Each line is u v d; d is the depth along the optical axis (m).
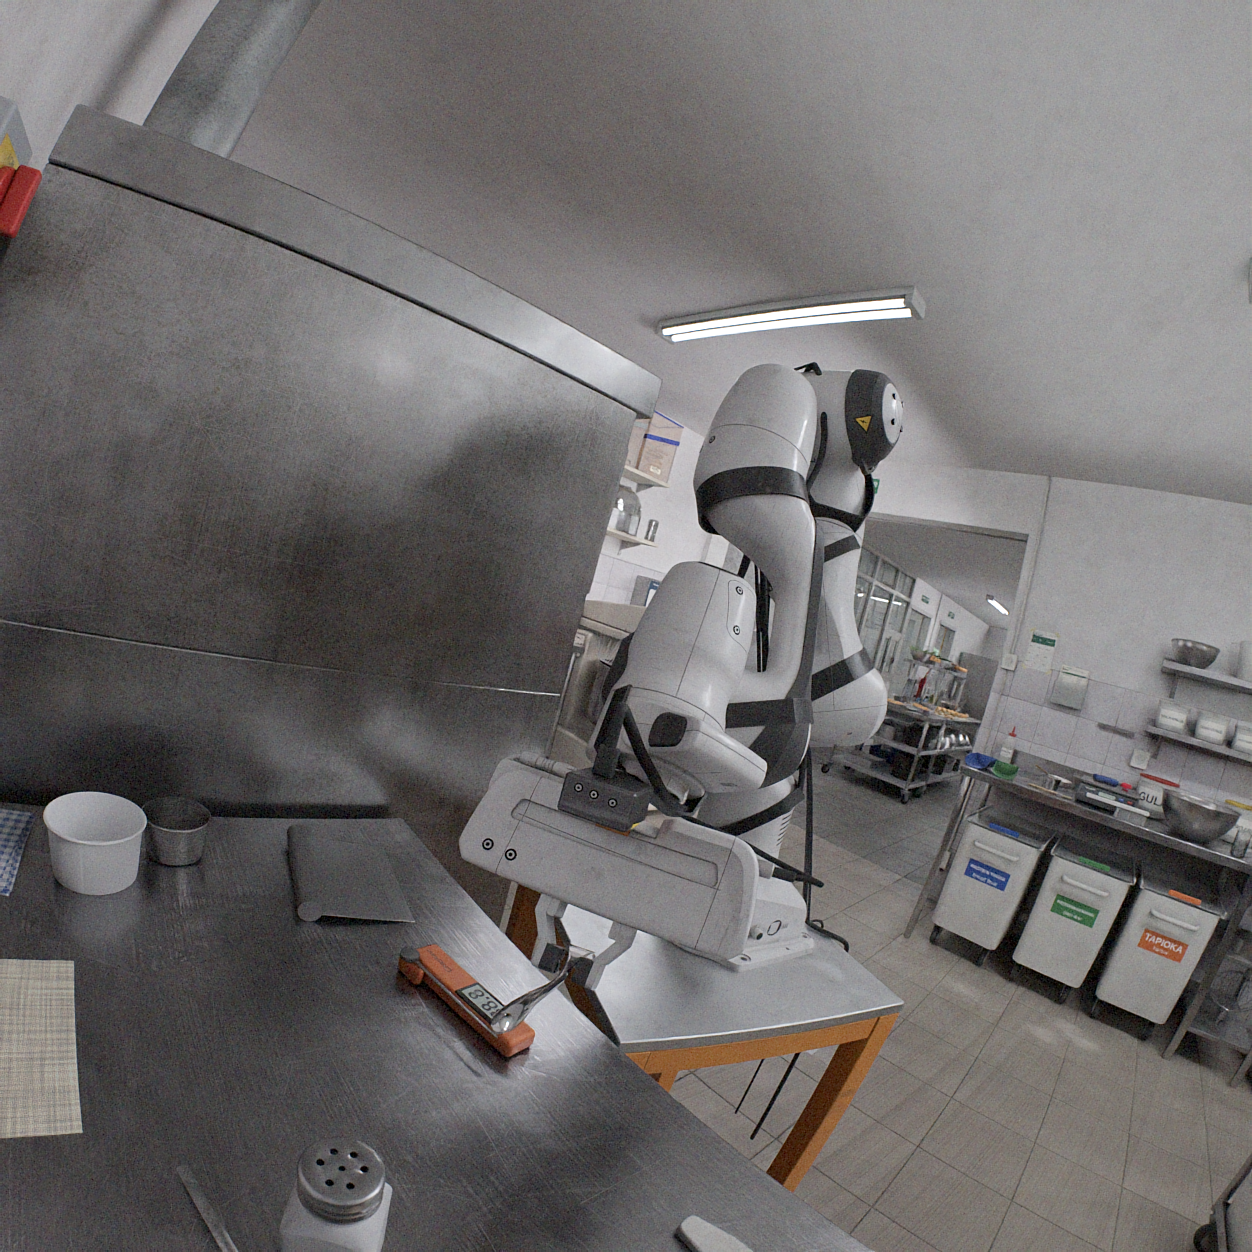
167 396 0.506
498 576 0.814
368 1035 0.376
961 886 2.334
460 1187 0.268
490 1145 0.308
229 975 0.380
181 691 0.573
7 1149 0.162
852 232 1.577
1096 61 0.688
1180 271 1.095
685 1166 0.320
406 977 0.458
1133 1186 0.914
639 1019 0.514
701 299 2.313
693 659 0.417
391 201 1.992
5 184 0.282
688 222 1.786
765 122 1.231
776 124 1.227
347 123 1.510
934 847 3.933
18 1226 0.131
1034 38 0.709
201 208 0.470
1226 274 1.004
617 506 3.635
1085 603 2.665
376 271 0.611
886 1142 1.177
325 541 0.652
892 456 3.519
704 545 4.645
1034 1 0.633
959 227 1.369
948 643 9.756
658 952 0.644
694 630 0.425
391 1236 0.220
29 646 0.457
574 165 1.606
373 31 1.096
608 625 3.592
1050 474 2.845
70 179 0.378
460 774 0.837
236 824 0.600
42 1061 0.224
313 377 0.601
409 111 1.433
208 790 0.608
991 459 2.977
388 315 0.637
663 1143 0.340
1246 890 1.461
